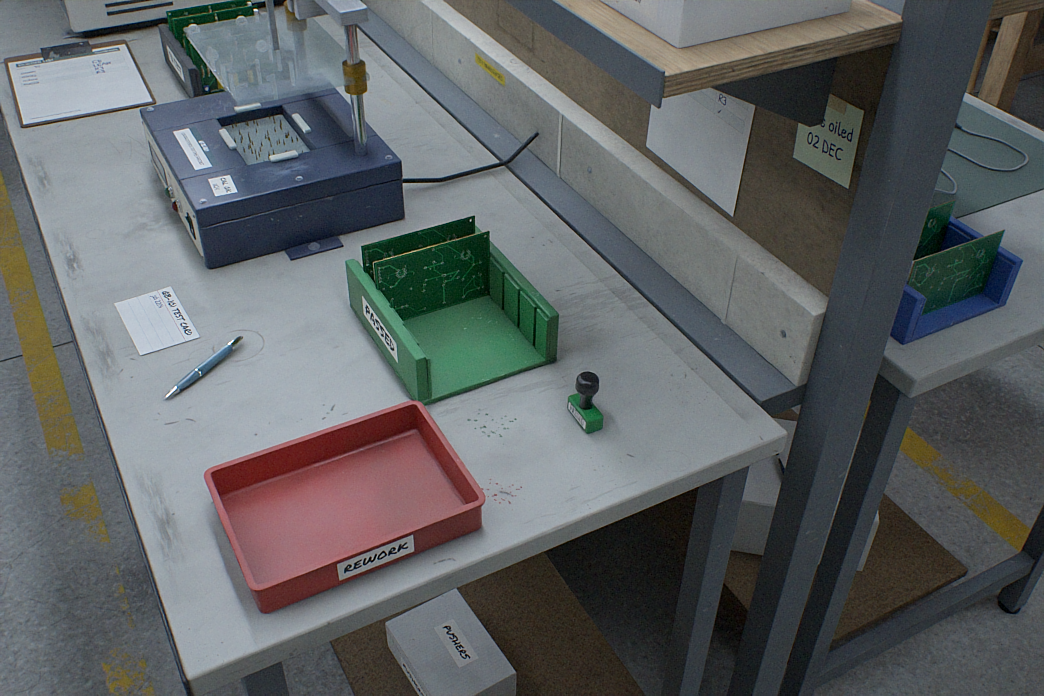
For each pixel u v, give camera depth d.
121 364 1.265
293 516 1.070
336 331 1.321
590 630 1.810
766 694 1.617
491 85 1.753
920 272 1.290
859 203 1.075
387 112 1.810
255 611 0.982
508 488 1.111
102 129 1.747
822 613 1.621
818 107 1.081
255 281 1.405
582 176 1.561
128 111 1.801
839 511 1.505
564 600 1.859
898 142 1.003
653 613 2.068
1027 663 1.988
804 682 1.736
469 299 1.362
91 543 2.191
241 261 1.443
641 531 2.236
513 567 1.916
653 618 2.058
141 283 1.398
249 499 1.088
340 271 1.426
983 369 2.681
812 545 1.392
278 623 0.971
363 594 0.999
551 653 1.772
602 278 1.421
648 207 1.419
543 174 1.635
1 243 3.085
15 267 2.988
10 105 1.814
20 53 1.989
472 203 1.573
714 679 1.952
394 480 1.112
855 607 1.855
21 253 3.044
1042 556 1.959
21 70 1.918
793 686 1.764
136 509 1.081
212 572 1.017
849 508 1.482
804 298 1.195
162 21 2.108
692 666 1.487
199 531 1.058
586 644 1.787
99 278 1.406
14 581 2.110
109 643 1.997
